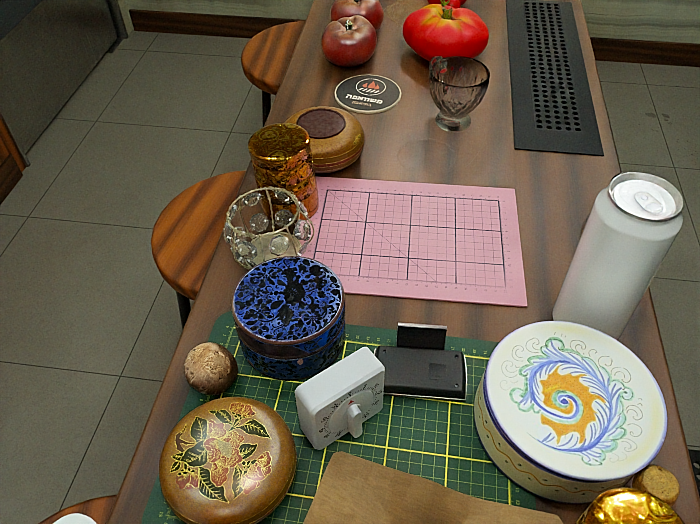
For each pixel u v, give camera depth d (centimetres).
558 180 73.1
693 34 278.5
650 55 286.9
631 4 272.5
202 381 51.2
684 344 184.0
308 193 66.1
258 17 301.0
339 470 47.9
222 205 114.7
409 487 46.8
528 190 72.0
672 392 54.0
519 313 59.9
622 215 45.9
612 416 46.3
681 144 248.9
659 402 47.2
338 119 73.6
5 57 228.5
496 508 45.5
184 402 53.7
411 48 94.0
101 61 295.4
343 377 46.8
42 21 247.9
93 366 180.3
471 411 52.5
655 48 284.1
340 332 54.3
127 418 169.0
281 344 50.3
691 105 267.3
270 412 48.0
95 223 220.6
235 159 244.5
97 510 77.1
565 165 75.0
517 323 59.1
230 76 285.6
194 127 259.1
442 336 54.0
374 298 61.3
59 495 154.9
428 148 77.4
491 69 89.8
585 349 50.3
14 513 152.0
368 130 80.0
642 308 60.2
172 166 241.9
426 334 54.0
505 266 63.7
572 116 79.8
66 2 262.6
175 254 106.4
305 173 64.1
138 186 234.0
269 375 54.6
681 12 272.1
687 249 210.0
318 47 94.4
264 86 144.7
